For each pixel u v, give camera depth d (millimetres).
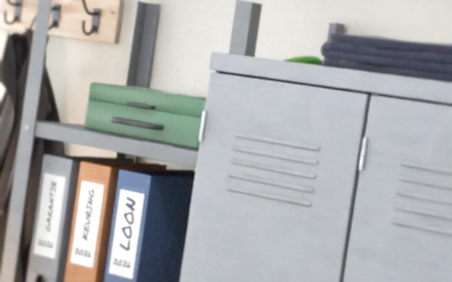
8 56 2809
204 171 2068
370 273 1897
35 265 2494
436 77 1914
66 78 2903
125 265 2371
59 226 2463
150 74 2771
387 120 1890
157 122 2382
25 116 2487
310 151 1961
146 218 2355
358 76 1919
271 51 2603
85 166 2439
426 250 1848
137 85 2773
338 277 1927
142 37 2770
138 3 2742
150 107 2375
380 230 1890
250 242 2015
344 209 1925
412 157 1866
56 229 2466
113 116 2441
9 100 2827
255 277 2008
